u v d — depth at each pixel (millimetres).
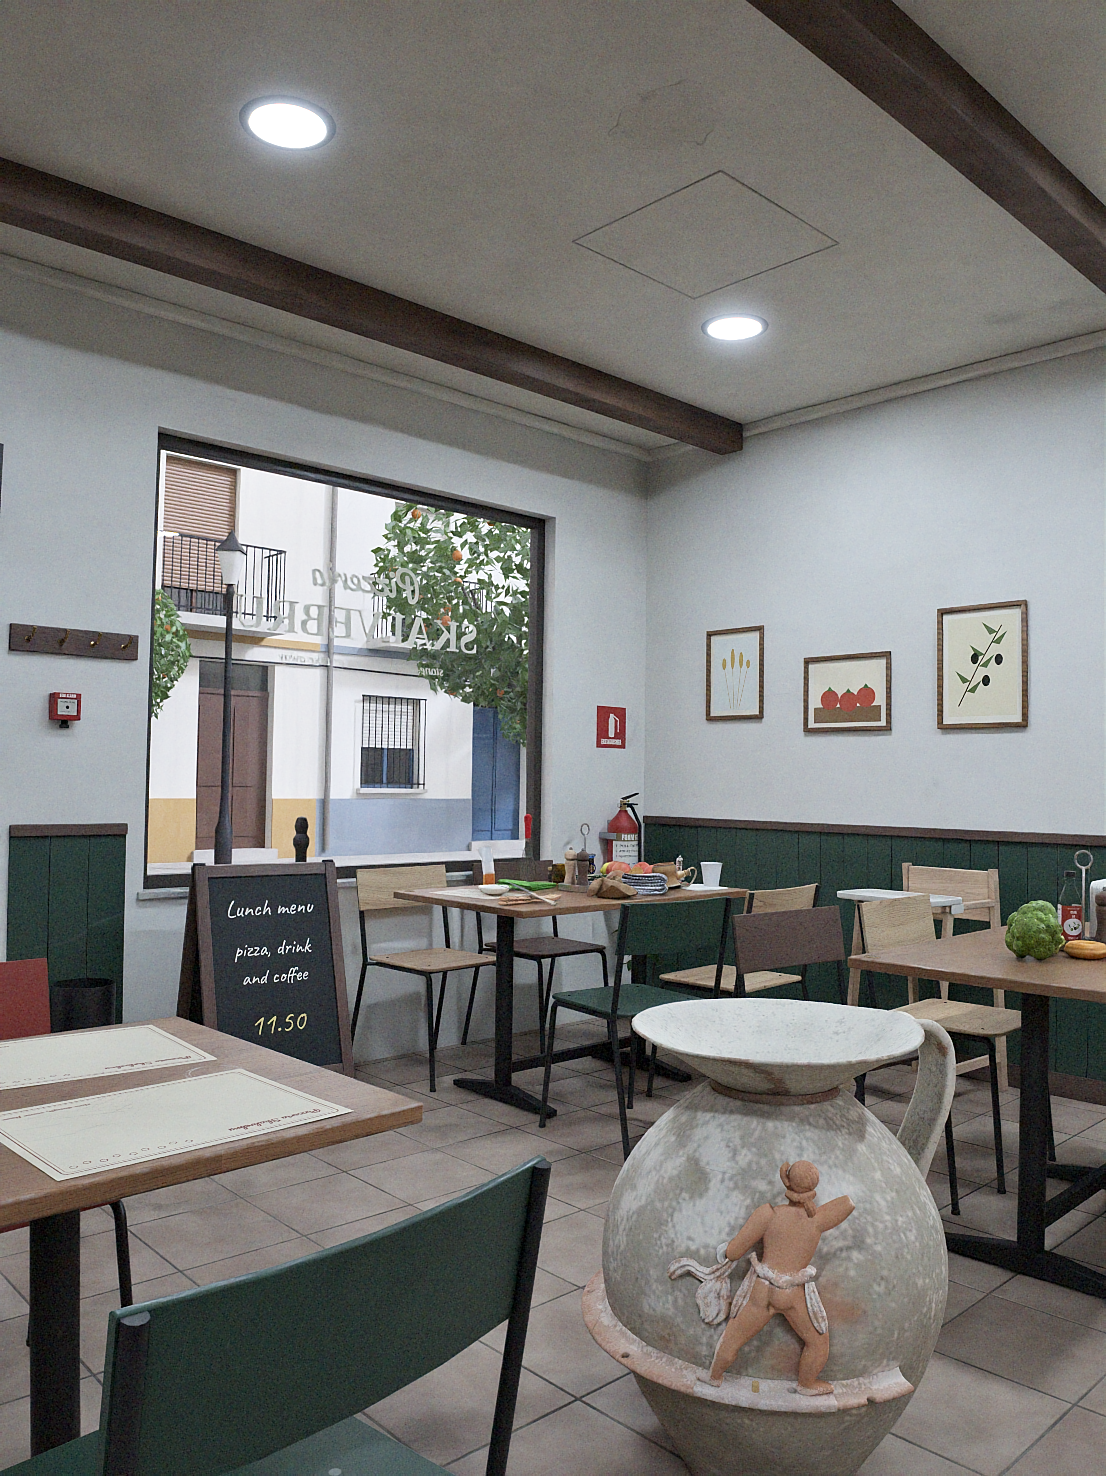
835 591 4960
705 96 2730
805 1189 1579
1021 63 2552
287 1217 2912
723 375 4675
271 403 4326
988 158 2743
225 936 3636
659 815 5676
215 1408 810
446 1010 4859
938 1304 1708
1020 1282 2560
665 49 2549
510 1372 1090
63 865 3739
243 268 3523
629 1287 1743
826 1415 1617
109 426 3883
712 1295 1621
